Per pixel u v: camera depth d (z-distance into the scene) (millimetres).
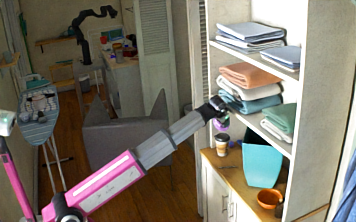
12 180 1409
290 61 1144
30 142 1997
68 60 4893
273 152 1423
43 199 2756
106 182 1319
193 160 3205
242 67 1613
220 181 1751
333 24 1004
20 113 2403
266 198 1476
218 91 1805
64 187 2644
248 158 1486
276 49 1321
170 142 1414
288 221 1328
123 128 2485
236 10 1658
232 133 1959
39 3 4560
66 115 4367
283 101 1605
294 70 1135
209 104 1498
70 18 4829
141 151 1395
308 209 1356
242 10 1671
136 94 3655
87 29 4997
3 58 2631
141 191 2817
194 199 2675
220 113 1541
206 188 2002
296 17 1368
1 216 1590
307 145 1175
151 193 2784
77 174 3098
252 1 1660
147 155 1380
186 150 3381
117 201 2708
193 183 2873
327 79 1086
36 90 2858
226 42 1579
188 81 3700
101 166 2612
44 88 2888
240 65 1639
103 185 1317
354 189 1031
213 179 1864
